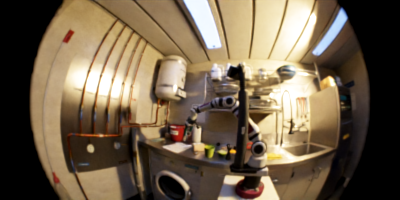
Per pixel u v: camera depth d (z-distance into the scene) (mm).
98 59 484
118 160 646
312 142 611
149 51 1084
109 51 573
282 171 436
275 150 741
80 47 272
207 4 516
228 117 1227
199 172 688
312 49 556
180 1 496
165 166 808
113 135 619
